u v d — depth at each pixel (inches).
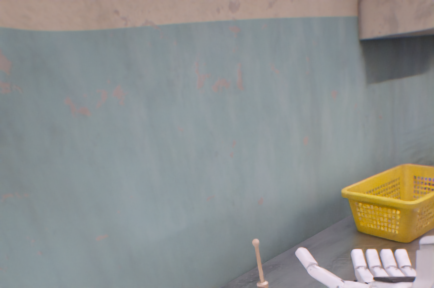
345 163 38.28
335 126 35.75
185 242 28.10
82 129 21.28
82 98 20.76
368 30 33.59
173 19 22.82
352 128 37.53
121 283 25.59
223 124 27.52
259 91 28.83
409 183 38.98
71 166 21.47
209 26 24.55
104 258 24.33
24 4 18.11
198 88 25.40
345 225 37.54
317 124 34.05
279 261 32.76
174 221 27.01
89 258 23.68
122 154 23.27
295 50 30.01
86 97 20.89
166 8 22.33
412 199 39.16
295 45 29.86
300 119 32.49
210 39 24.89
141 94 22.97
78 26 19.57
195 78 25.04
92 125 21.59
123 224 24.57
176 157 25.77
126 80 22.10
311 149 34.41
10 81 18.31
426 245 13.25
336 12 31.80
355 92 36.36
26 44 18.38
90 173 22.31
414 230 31.78
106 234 23.99
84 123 21.25
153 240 26.31
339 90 34.77
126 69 21.90
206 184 27.96
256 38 27.26
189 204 27.45
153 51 22.63
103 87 21.35
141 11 21.43
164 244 26.97
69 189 21.76
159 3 21.97
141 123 23.51
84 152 21.73
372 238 34.14
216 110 26.82
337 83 34.33
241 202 30.63
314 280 29.15
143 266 26.34
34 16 18.37
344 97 35.49
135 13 21.25
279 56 29.13
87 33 19.93
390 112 41.22
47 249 21.84
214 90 26.25
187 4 23.11
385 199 30.79
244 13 25.98
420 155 48.25
